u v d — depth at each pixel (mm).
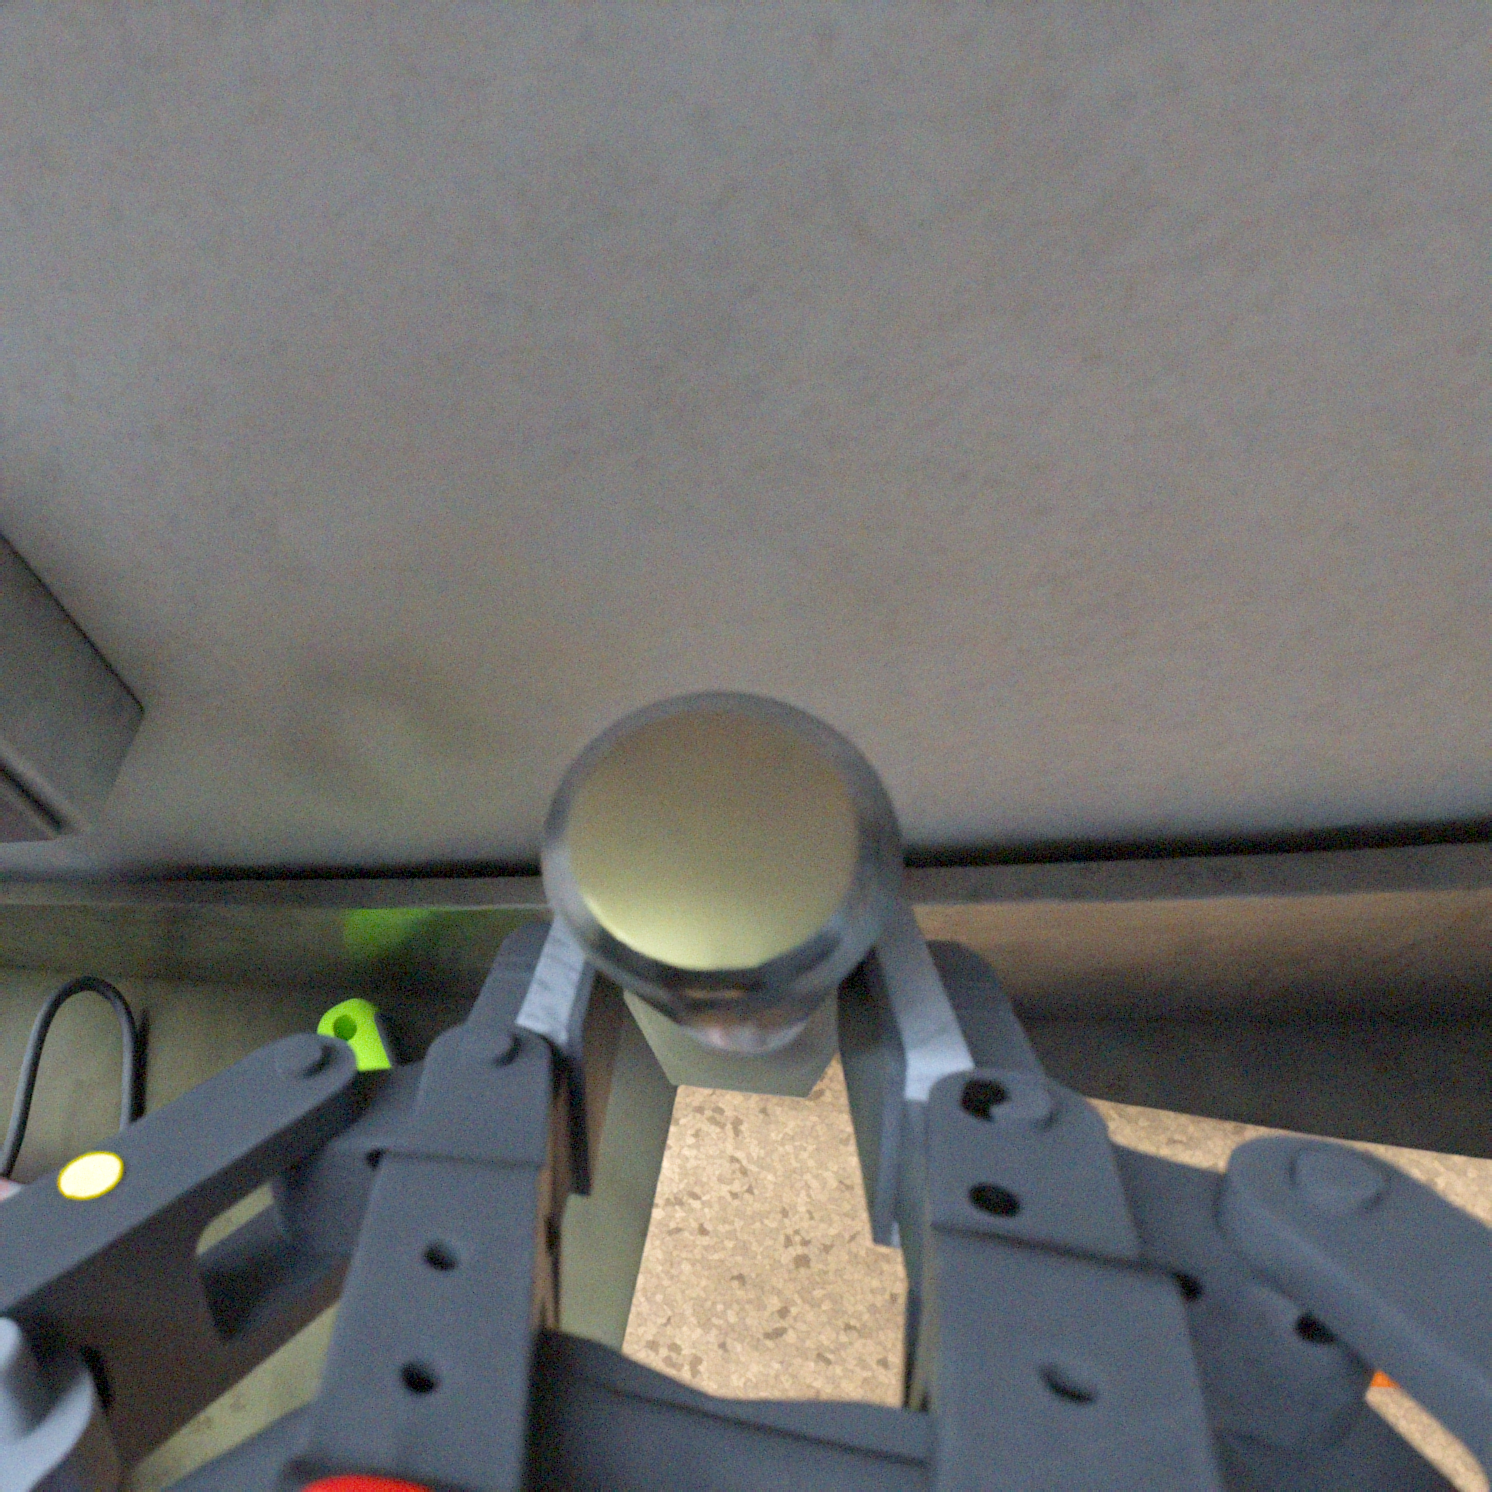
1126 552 166
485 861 326
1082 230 128
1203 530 158
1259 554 157
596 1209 302
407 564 223
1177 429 145
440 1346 50
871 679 211
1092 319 137
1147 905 215
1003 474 162
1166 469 151
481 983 362
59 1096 447
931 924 247
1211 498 152
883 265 141
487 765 280
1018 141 122
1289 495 147
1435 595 150
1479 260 110
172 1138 81
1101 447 152
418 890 328
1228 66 106
